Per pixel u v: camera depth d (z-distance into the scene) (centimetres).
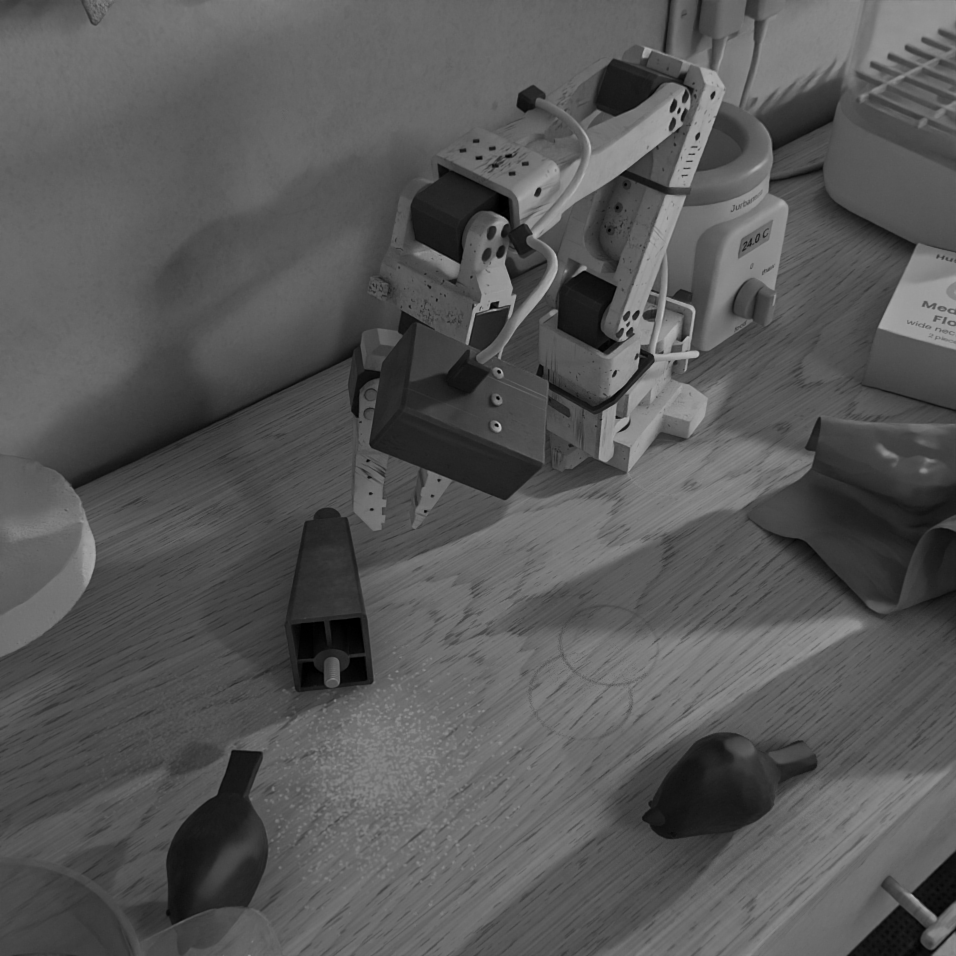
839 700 62.6
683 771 54.5
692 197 74.1
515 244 52.0
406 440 47.1
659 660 64.5
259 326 78.8
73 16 60.3
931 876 98.8
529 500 73.4
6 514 58.3
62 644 65.8
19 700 63.3
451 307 52.8
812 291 88.7
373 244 81.3
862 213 93.7
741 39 94.8
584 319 65.6
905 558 68.4
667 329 73.4
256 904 55.0
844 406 79.3
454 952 53.3
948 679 63.6
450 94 78.5
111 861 56.7
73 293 68.6
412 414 45.7
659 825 55.2
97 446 75.7
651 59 60.8
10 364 68.6
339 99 73.1
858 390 80.5
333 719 62.0
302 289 79.4
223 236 73.0
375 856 56.6
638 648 65.1
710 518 72.1
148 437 77.9
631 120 56.4
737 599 67.5
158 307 72.8
